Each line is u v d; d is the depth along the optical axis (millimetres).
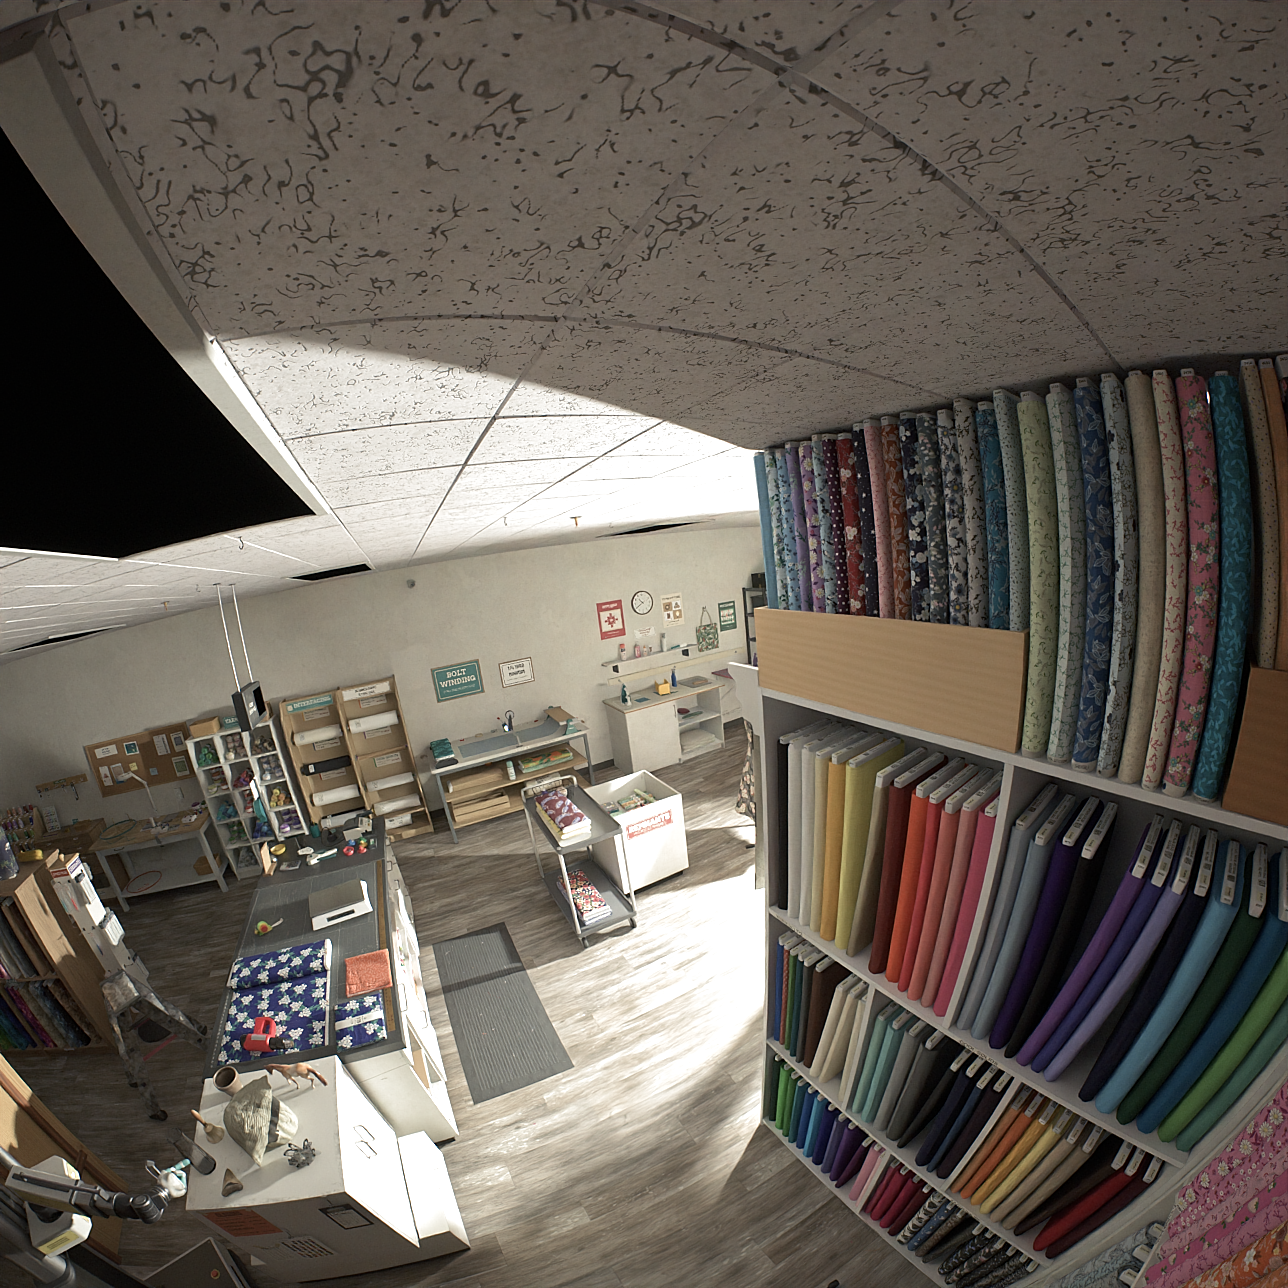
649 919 3436
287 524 1073
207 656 3930
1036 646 632
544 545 5164
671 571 6388
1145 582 467
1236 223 106
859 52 105
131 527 594
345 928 2190
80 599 1092
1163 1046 422
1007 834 733
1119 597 500
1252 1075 243
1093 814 685
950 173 179
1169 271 197
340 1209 795
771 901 1416
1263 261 120
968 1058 856
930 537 786
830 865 1176
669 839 3781
